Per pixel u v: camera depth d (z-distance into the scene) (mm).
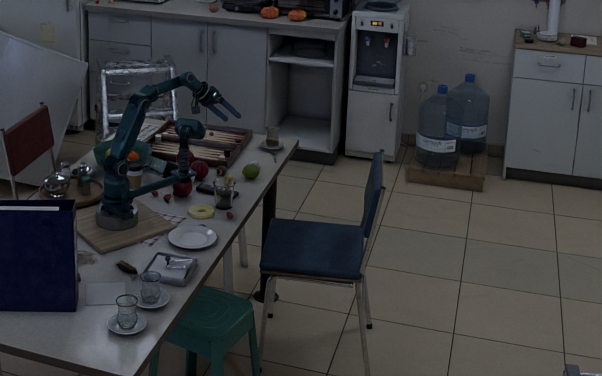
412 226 4600
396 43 5374
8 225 2390
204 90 3057
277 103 5690
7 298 2438
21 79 4929
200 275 2668
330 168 5368
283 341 3567
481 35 5452
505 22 5385
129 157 3486
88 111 5937
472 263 4207
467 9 5453
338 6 5284
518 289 3962
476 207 4826
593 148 4956
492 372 3348
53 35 5741
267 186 3338
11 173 3675
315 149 5379
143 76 5678
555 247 4357
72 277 2428
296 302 3864
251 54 5384
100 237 2869
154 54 5619
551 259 4236
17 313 2439
